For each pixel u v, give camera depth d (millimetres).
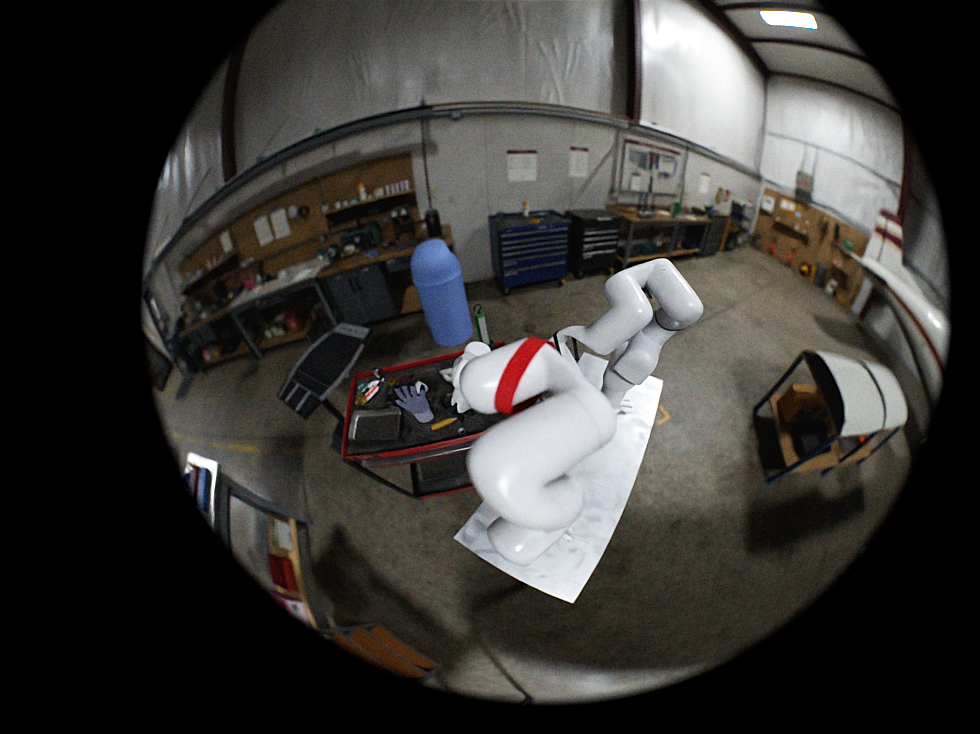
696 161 3699
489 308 2839
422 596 483
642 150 3166
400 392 658
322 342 1222
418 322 2570
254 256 1545
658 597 507
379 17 909
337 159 1708
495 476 171
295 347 1973
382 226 2390
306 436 1157
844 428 488
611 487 586
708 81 2909
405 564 645
